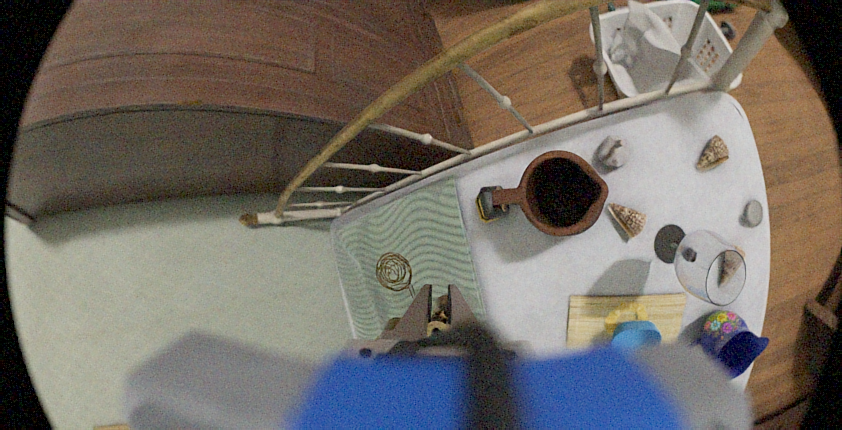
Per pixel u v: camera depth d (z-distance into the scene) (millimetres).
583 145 365
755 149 118
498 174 484
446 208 548
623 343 322
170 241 518
